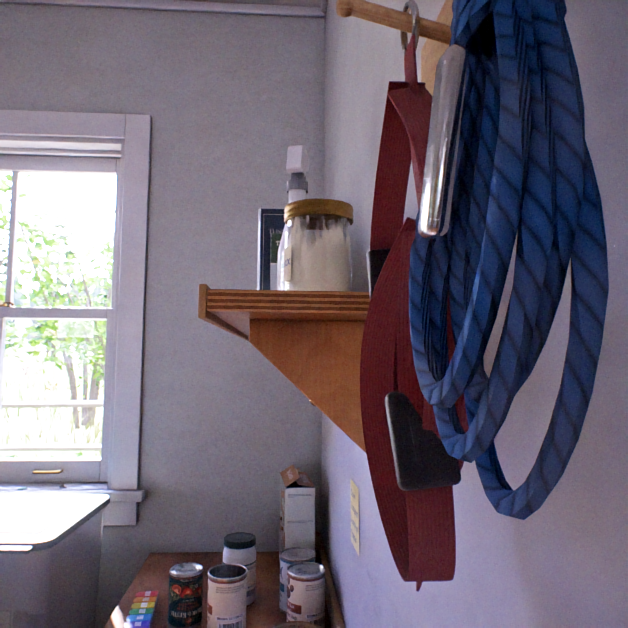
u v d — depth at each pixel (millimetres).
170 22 1582
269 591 1228
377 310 384
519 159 149
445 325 232
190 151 1555
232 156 1562
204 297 440
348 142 1041
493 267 151
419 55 528
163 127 1556
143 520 1466
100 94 1552
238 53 1588
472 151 235
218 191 1551
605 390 225
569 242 152
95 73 1556
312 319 533
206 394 1503
